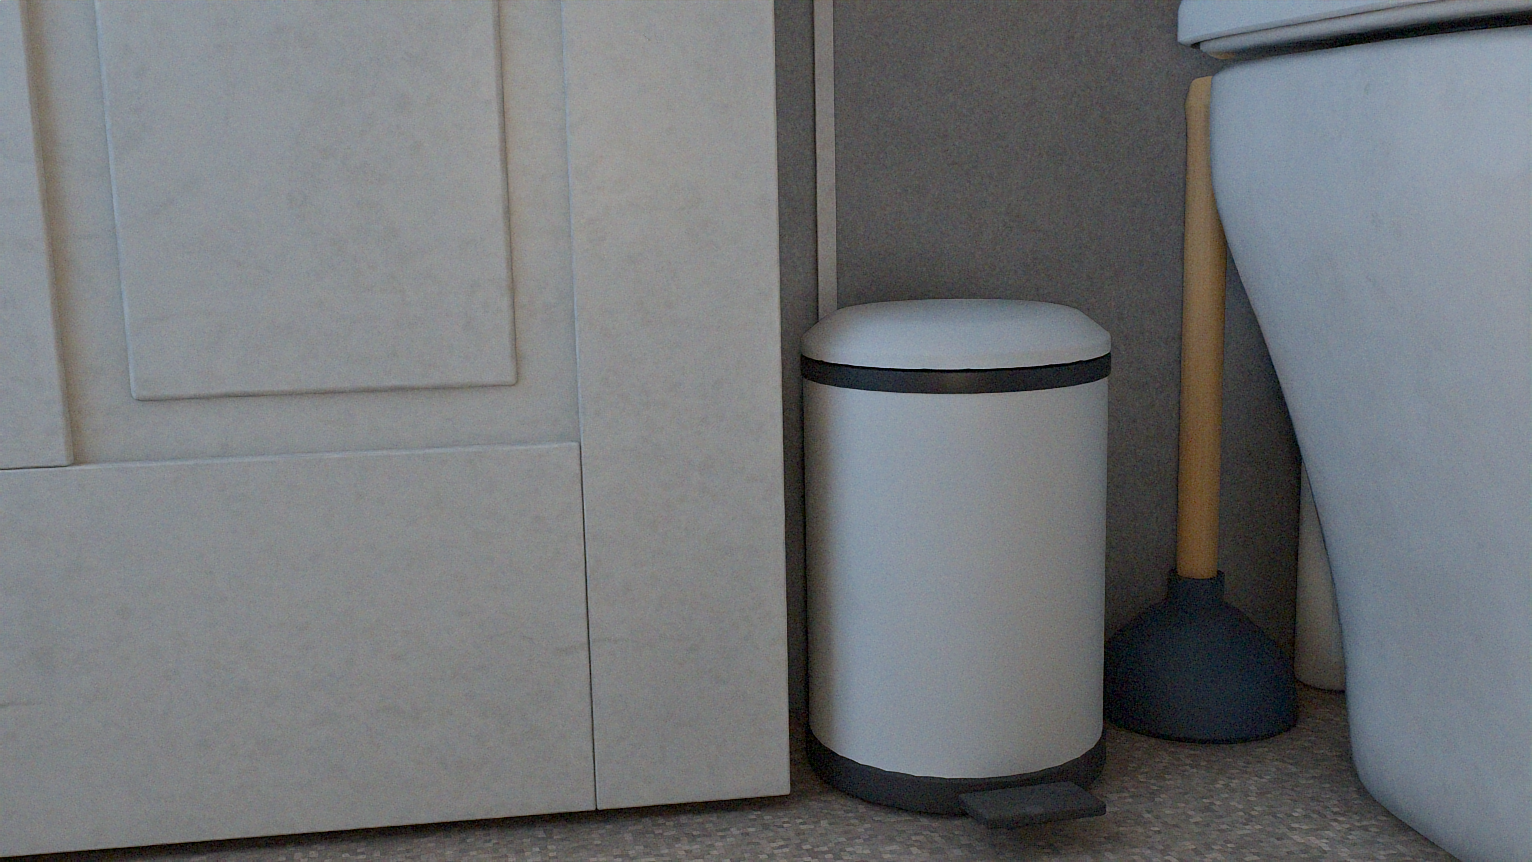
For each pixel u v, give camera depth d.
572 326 0.763
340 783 0.778
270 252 0.733
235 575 0.752
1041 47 0.933
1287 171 0.672
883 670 0.798
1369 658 0.783
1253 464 1.014
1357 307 0.660
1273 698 0.900
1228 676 0.894
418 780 0.783
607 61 0.736
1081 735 0.819
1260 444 1.013
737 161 0.754
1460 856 0.738
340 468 0.751
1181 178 0.969
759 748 0.807
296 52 0.719
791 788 0.844
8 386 0.722
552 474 0.767
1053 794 0.771
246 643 0.759
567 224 0.755
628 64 0.738
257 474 0.746
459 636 0.774
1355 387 0.695
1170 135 0.962
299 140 0.726
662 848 0.773
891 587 0.787
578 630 0.782
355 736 0.775
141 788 0.763
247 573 0.753
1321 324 0.697
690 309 0.763
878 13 0.906
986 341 0.760
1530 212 0.551
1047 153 0.945
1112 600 1.006
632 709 0.793
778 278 0.767
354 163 0.731
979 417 0.761
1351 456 0.727
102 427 0.739
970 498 0.768
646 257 0.755
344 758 0.776
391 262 0.742
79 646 0.747
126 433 0.741
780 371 0.775
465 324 0.752
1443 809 0.741
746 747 0.806
